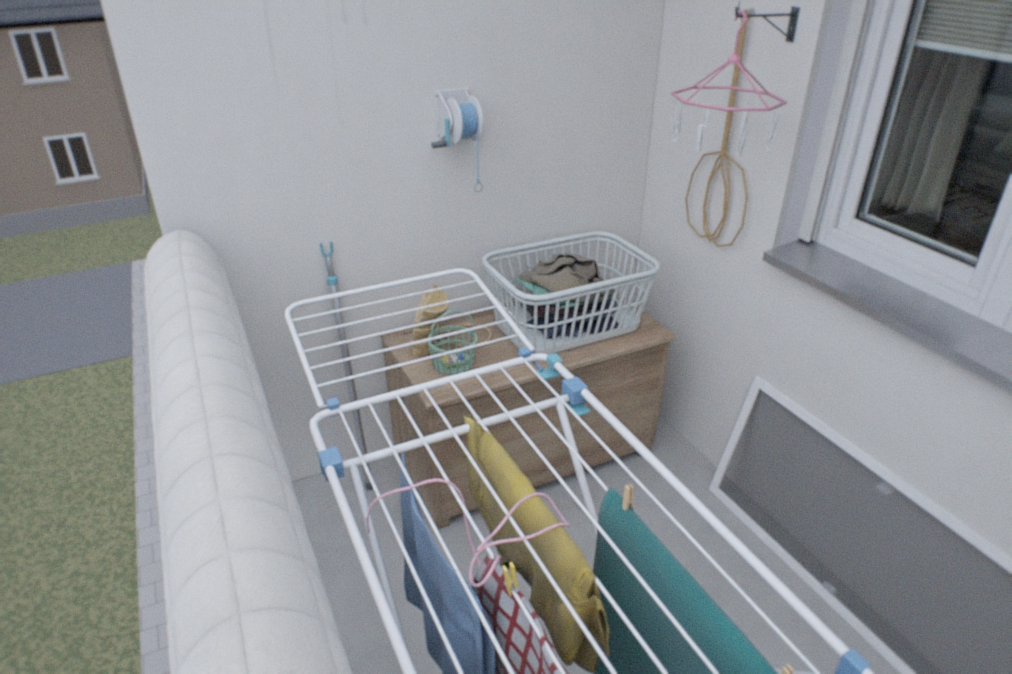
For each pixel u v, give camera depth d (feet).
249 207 6.248
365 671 5.919
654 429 8.238
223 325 4.490
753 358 7.240
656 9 7.175
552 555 3.462
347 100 6.189
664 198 7.986
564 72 7.046
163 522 3.148
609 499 3.708
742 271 7.089
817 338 6.377
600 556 3.911
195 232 6.131
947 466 5.424
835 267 6.224
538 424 7.255
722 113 6.814
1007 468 4.966
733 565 6.948
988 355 4.947
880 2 5.481
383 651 6.091
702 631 3.102
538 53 6.814
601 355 7.105
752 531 7.349
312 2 5.664
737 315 7.314
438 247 7.370
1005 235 5.026
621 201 8.215
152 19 5.200
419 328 6.890
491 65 6.652
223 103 5.727
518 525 3.817
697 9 6.775
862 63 5.767
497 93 6.823
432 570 3.763
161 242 5.568
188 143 5.750
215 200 6.079
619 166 7.950
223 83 5.652
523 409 4.534
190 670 2.385
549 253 8.097
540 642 2.973
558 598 3.457
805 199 6.516
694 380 8.275
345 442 8.061
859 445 6.205
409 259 7.278
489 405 6.795
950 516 5.456
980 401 5.050
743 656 2.889
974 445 5.171
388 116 6.434
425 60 6.336
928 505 5.617
